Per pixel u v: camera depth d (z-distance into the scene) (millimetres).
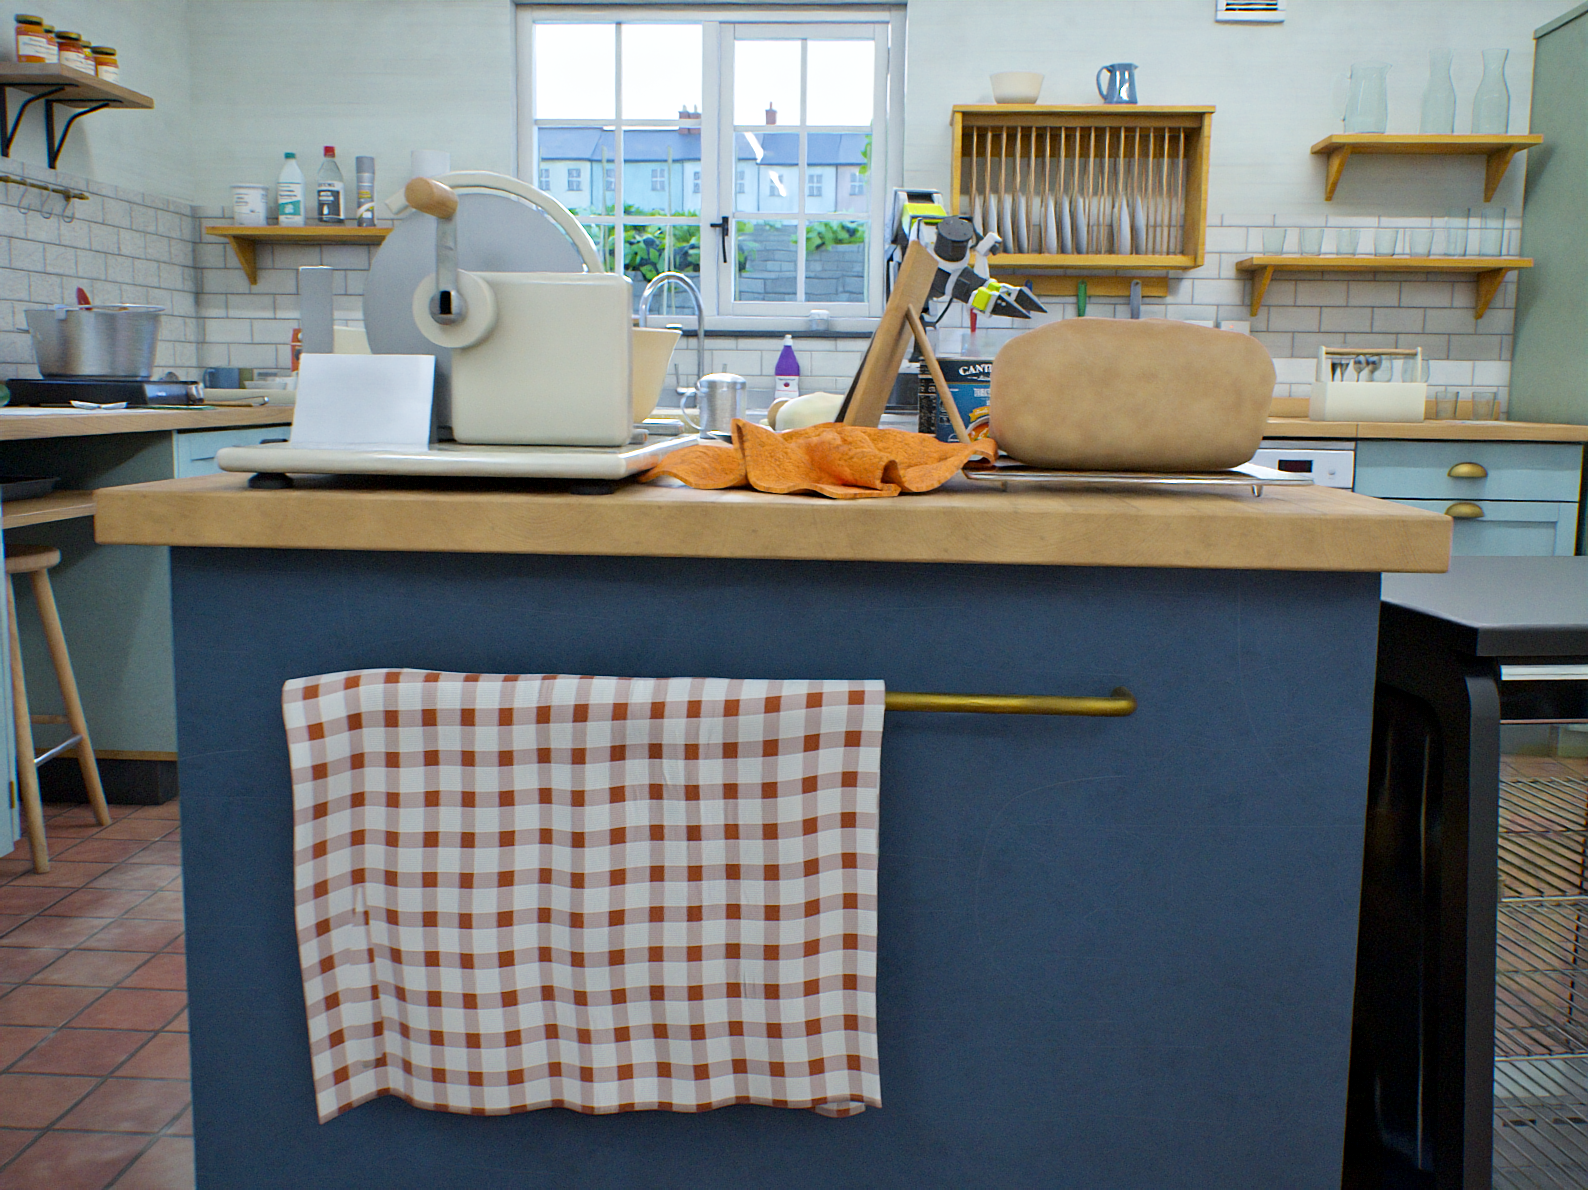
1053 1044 1145
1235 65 4468
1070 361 1156
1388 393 4010
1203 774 1110
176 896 2872
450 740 1087
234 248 4597
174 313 4598
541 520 1063
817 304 4722
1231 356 1147
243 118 4668
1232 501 1125
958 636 1107
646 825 1082
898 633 1109
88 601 3407
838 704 1061
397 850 1100
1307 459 4006
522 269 1224
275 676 1143
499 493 1096
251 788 1156
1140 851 1120
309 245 4708
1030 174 4546
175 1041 2249
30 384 3496
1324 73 4456
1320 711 1098
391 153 4654
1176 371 1151
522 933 1099
